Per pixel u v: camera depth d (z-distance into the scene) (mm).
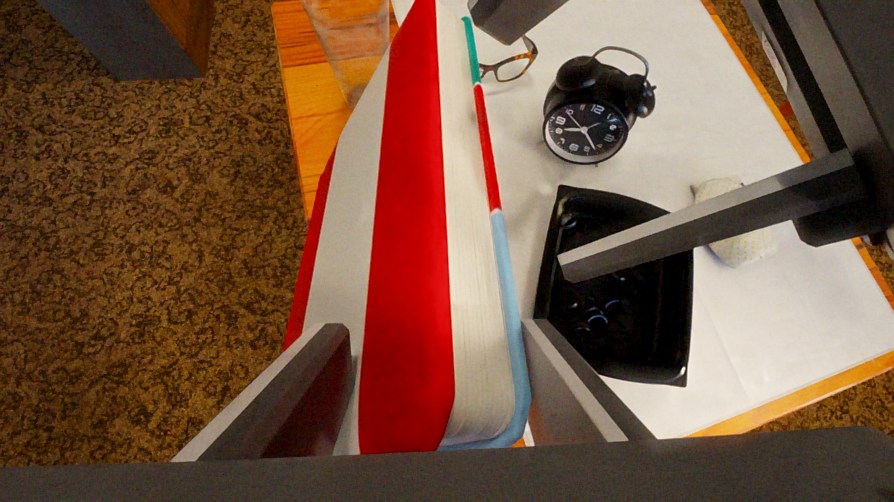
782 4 64
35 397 959
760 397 412
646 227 80
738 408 405
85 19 1069
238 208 1190
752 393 412
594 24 575
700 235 73
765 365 425
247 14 1450
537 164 478
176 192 1183
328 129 461
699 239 74
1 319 1008
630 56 561
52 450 926
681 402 400
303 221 1201
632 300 426
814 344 441
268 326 1085
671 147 513
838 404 1206
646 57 564
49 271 1063
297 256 1161
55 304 1037
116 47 1169
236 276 1120
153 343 1034
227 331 1067
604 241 88
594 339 408
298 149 447
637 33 580
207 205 1181
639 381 355
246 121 1295
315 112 467
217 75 1343
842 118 59
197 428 981
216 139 1260
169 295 1081
